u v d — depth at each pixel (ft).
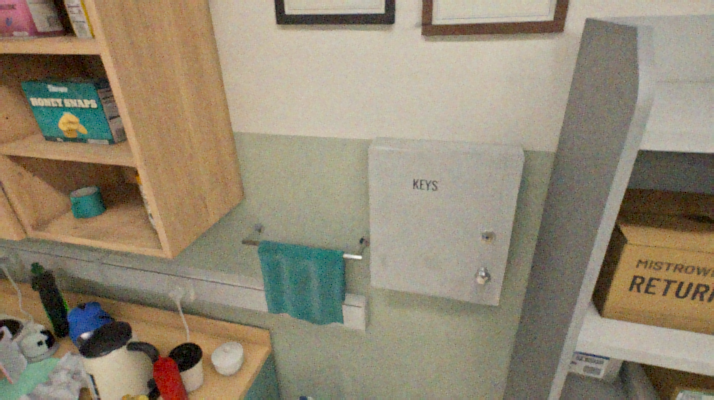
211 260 3.810
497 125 2.515
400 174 2.580
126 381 3.275
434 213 2.644
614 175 1.472
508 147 2.486
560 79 2.302
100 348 3.146
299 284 3.227
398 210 2.709
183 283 3.783
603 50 1.738
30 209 2.790
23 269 4.758
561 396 2.738
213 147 2.849
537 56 2.279
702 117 1.494
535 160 2.551
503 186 2.430
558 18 2.130
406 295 3.357
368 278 3.384
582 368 2.823
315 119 2.835
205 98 2.710
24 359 3.874
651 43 1.375
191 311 4.263
